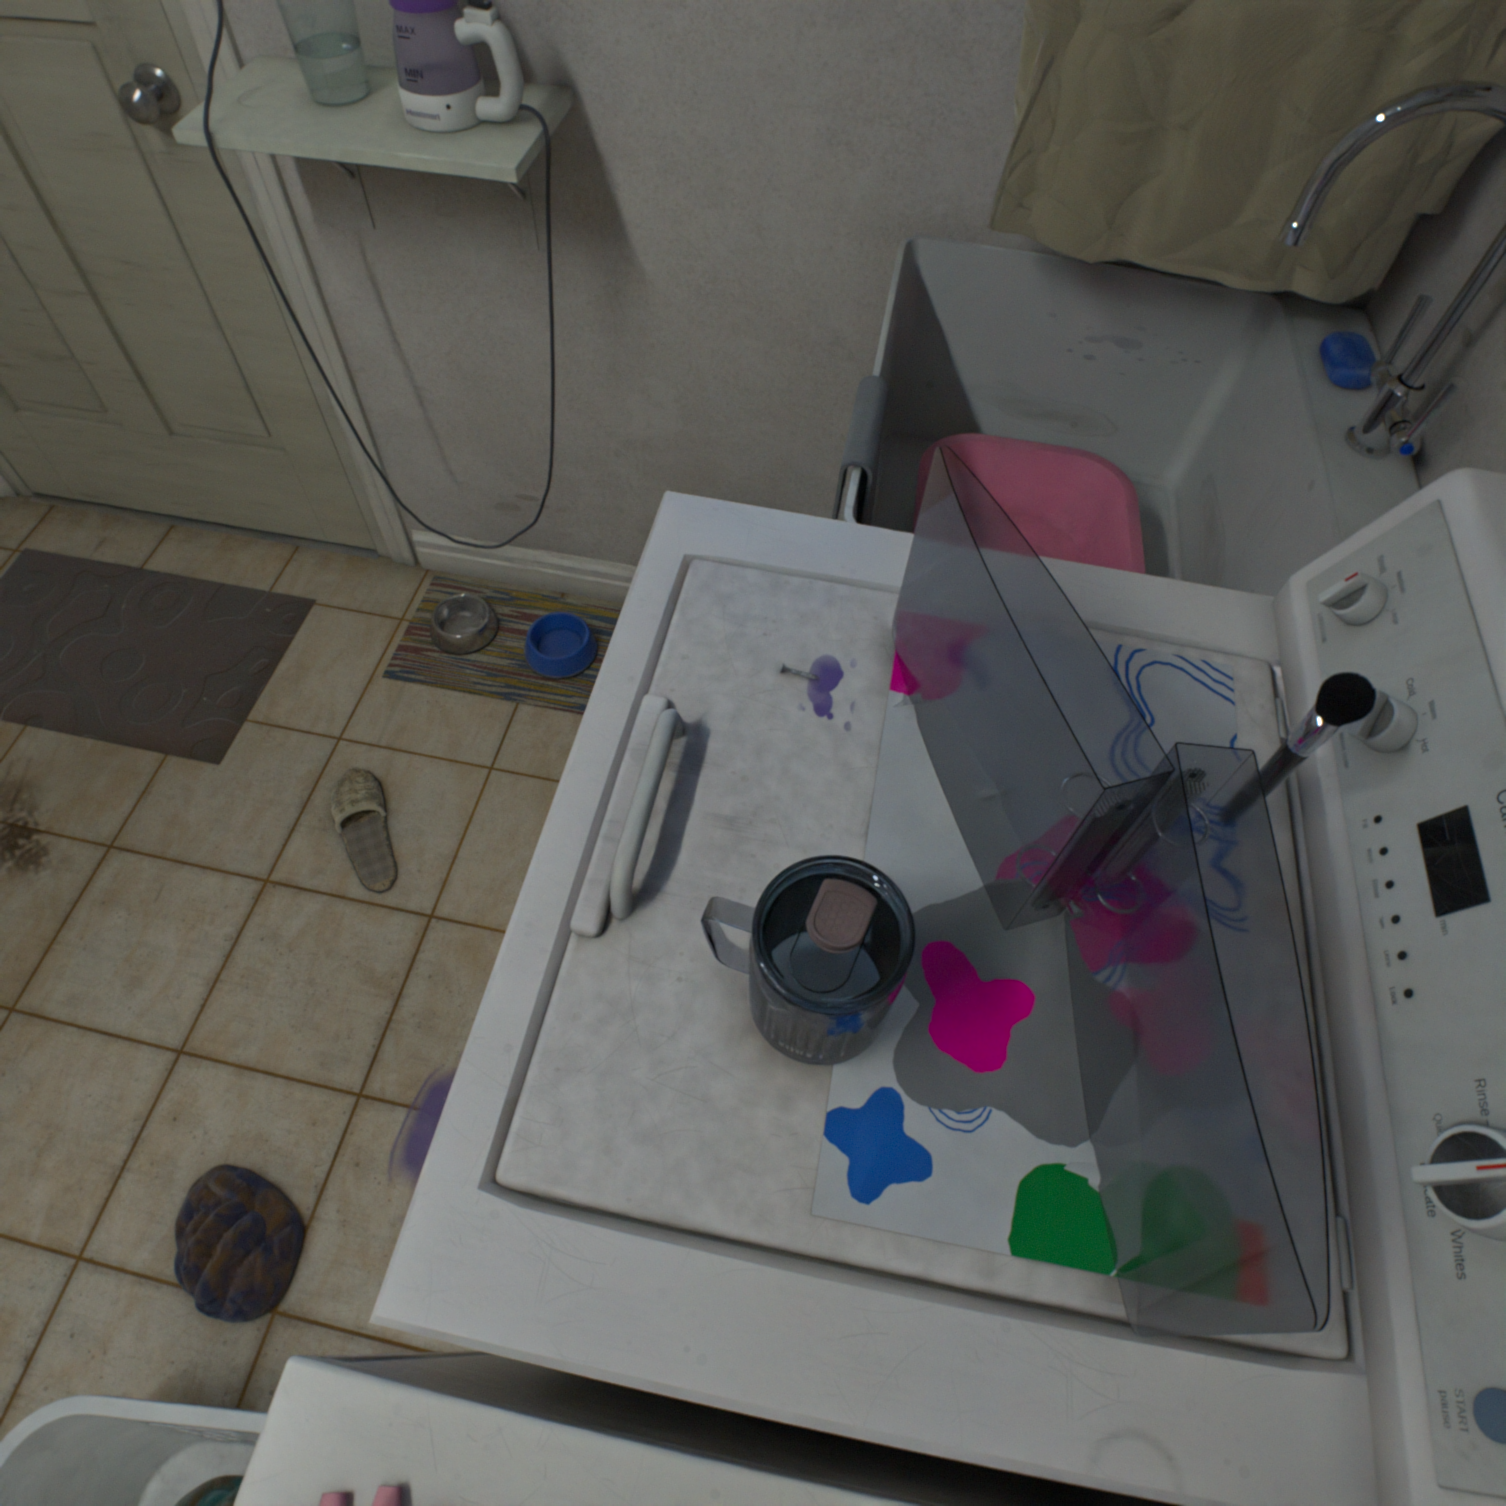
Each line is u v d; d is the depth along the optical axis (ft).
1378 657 2.244
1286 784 2.422
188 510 6.695
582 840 2.215
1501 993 1.696
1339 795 2.209
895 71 3.590
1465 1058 1.708
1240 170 3.170
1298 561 3.331
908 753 2.358
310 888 5.309
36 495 6.876
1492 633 2.000
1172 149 3.151
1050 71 3.079
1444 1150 1.603
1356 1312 1.752
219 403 5.786
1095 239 3.448
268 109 3.674
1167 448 4.591
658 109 3.873
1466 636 2.047
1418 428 3.071
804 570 2.709
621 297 4.642
